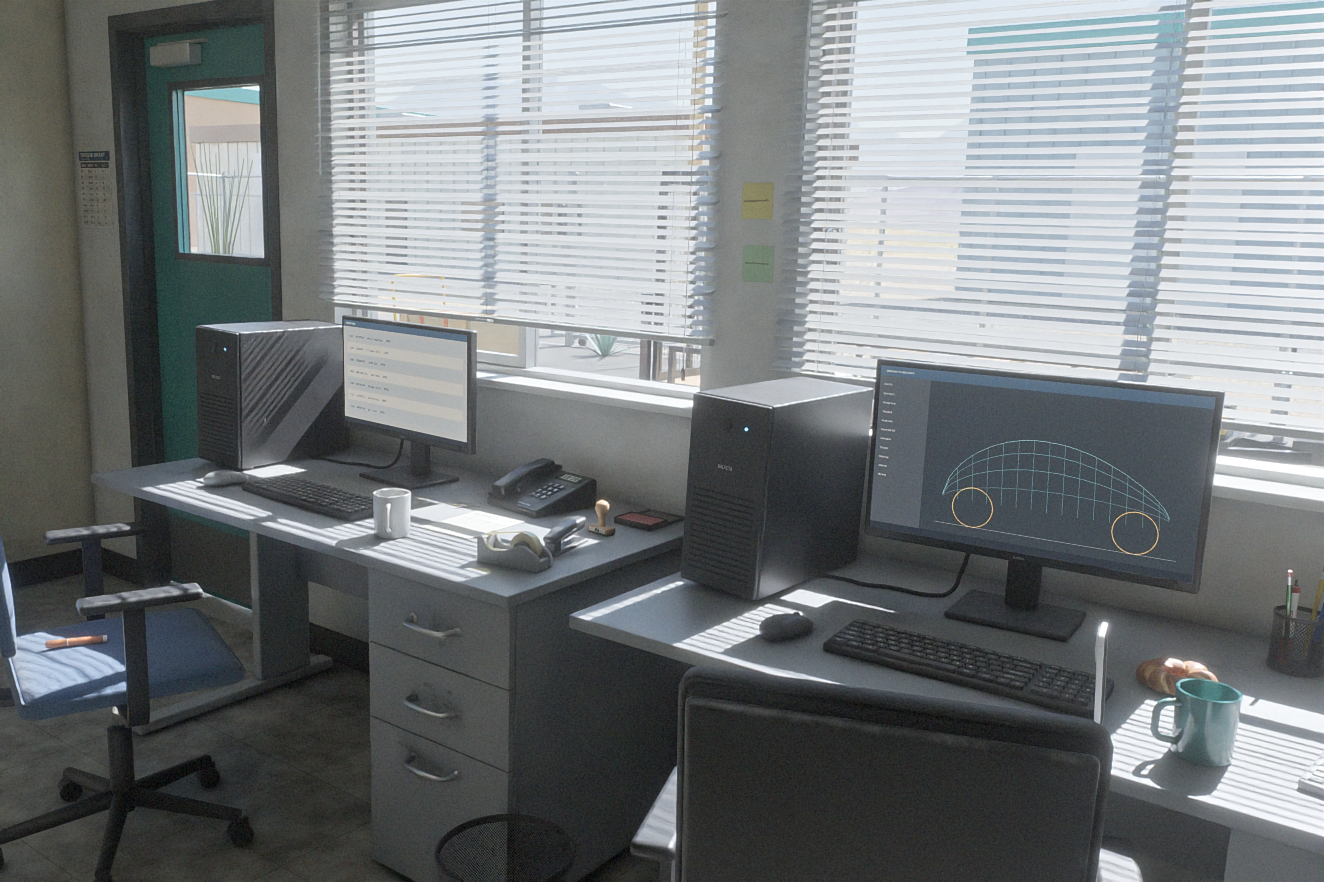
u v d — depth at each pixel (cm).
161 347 421.3
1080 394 194.7
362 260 346.1
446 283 309.4
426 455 302.2
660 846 139.9
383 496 242.9
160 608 410.3
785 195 244.1
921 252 227.5
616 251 275.3
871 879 113.2
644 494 283.0
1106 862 139.6
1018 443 201.6
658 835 142.1
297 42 338.1
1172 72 197.1
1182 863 200.5
